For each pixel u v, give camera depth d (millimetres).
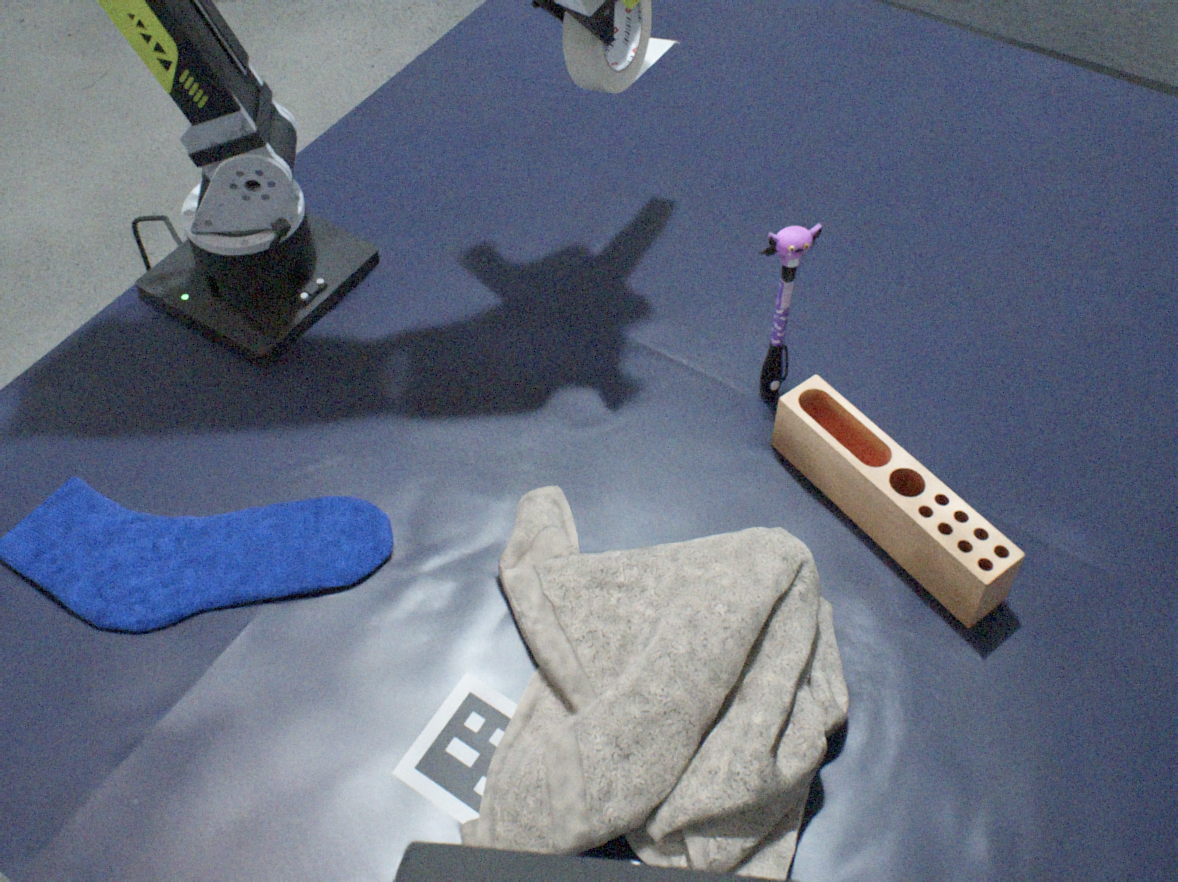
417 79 1267
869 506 880
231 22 2709
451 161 1181
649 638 790
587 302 1056
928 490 858
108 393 996
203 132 928
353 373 1006
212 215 980
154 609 857
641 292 1063
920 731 804
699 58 1286
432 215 1131
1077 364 1005
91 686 831
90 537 895
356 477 938
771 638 784
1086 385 991
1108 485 928
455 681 828
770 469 939
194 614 864
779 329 930
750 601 779
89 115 2498
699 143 1195
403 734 805
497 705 816
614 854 755
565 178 1163
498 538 901
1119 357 1010
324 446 958
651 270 1081
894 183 1153
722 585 789
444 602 867
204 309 1035
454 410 980
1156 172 1158
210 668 837
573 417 974
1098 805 774
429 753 796
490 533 903
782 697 755
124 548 889
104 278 2193
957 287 1063
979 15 2683
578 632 818
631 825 741
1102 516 910
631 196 1145
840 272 1077
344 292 1062
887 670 831
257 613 864
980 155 1178
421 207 1138
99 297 2162
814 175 1162
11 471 947
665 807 744
